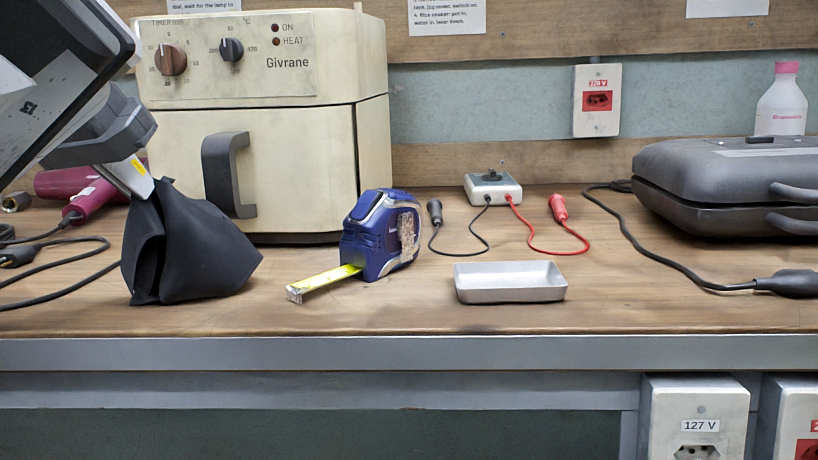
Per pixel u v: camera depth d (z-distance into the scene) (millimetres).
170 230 577
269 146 719
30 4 195
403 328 523
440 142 1097
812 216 678
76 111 237
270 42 687
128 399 584
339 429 1259
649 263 660
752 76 1036
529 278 617
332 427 1259
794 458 510
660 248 709
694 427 507
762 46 1006
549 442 1236
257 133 717
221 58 699
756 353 505
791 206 679
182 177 744
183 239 578
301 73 691
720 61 1033
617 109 1022
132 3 1052
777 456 511
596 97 1030
